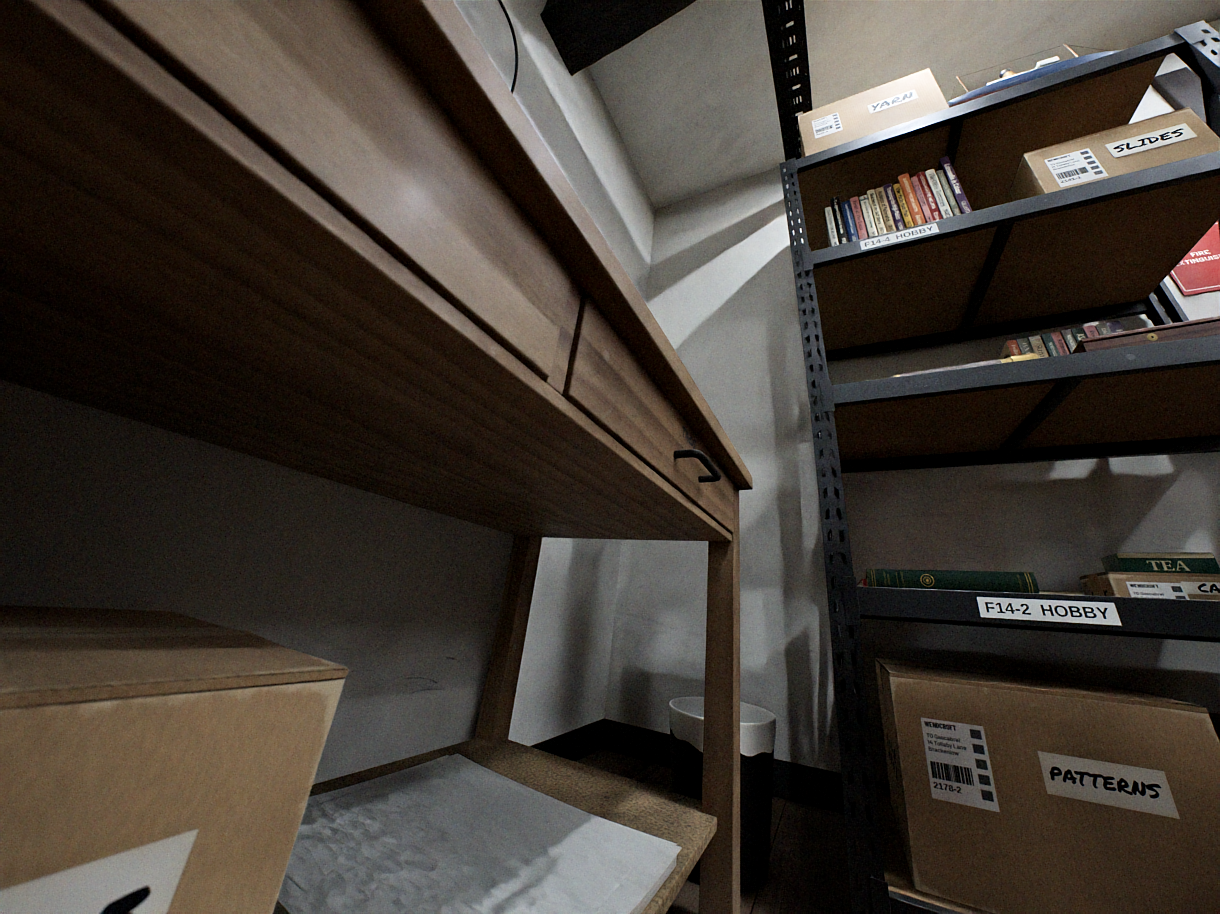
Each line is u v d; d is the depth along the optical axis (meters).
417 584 0.893
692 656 1.464
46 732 0.162
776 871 0.822
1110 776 0.598
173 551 0.550
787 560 1.461
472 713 0.981
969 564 1.216
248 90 0.157
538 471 0.522
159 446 0.549
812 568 1.413
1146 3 1.545
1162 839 0.552
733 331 2.005
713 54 1.899
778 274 2.029
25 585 0.435
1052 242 1.093
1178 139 0.934
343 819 0.516
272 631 0.644
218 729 0.213
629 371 0.473
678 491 0.606
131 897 0.176
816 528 1.462
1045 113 1.203
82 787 0.169
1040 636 1.076
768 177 2.370
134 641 0.261
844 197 1.547
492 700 0.962
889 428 1.191
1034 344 1.135
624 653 1.578
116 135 0.148
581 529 0.911
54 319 0.282
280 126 0.167
